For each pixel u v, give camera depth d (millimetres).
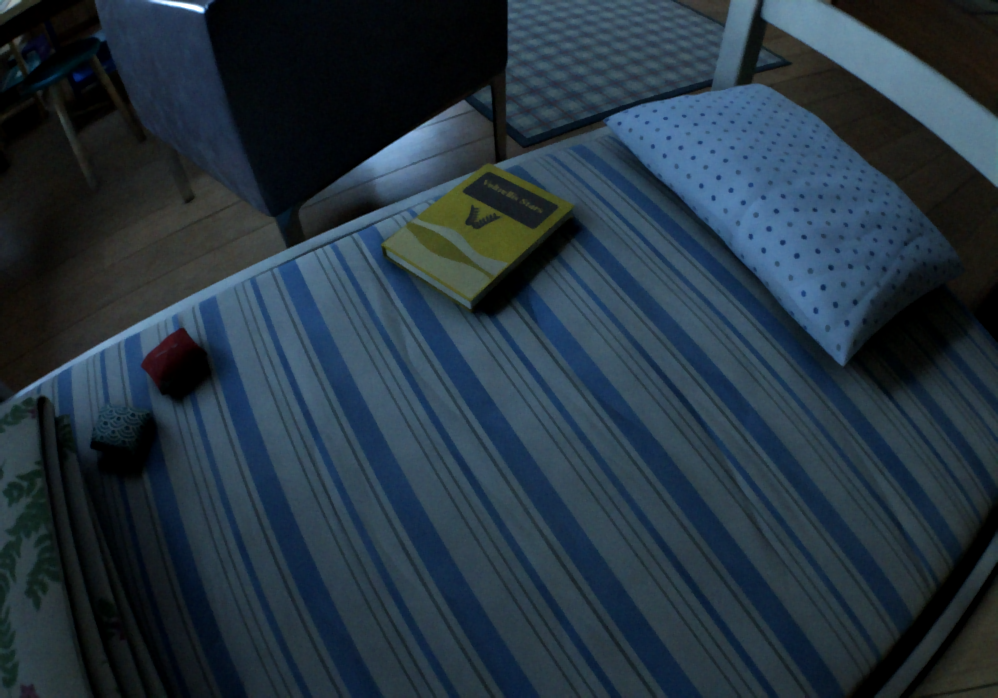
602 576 509
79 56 1258
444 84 1121
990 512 538
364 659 465
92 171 1530
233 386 635
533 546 529
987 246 1358
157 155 1642
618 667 458
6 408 466
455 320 690
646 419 605
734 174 691
